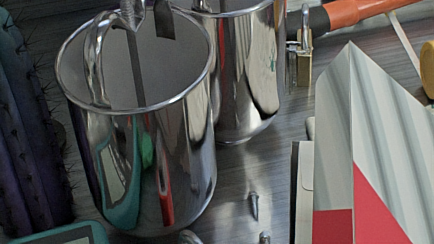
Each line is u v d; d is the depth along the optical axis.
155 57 0.563
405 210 0.359
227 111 0.585
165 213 0.522
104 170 0.500
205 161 0.524
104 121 0.467
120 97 0.579
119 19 0.452
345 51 0.411
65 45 0.508
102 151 0.487
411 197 0.370
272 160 0.628
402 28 0.750
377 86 0.410
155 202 0.513
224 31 0.535
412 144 0.402
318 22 0.722
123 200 0.514
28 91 0.504
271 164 0.625
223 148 0.642
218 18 0.524
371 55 0.722
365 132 0.372
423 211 0.371
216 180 0.564
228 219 0.584
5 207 0.567
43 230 0.570
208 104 0.505
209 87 0.502
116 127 0.467
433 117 0.441
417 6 0.776
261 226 0.577
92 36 0.433
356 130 0.366
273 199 0.596
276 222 0.579
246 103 0.583
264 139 0.647
